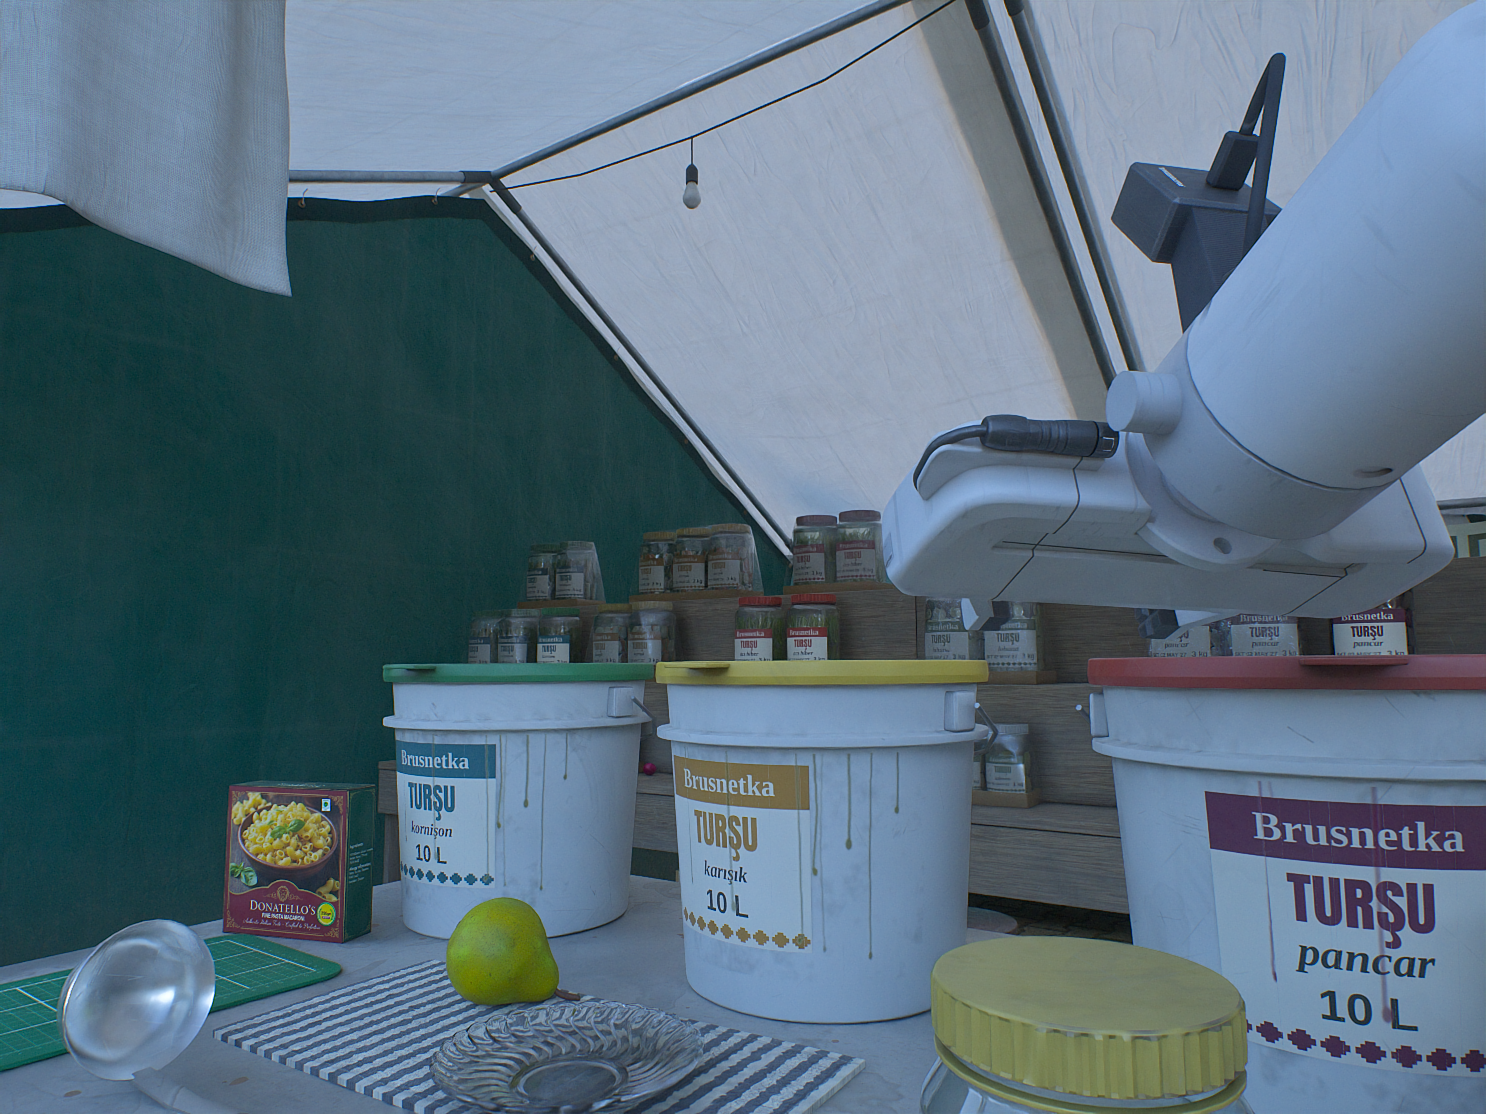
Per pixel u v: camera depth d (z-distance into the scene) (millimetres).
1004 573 353
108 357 2644
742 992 645
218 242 640
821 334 3933
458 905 821
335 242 3203
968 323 3710
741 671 640
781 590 5379
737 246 3690
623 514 4368
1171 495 330
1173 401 286
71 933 2468
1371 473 267
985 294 3578
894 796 637
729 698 654
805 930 628
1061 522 321
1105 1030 232
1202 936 498
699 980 680
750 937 641
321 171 3121
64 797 2474
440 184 3778
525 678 819
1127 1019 238
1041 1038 236
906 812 640
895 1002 633
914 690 646
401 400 3403
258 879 846
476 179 3657
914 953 641
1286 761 457
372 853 855
